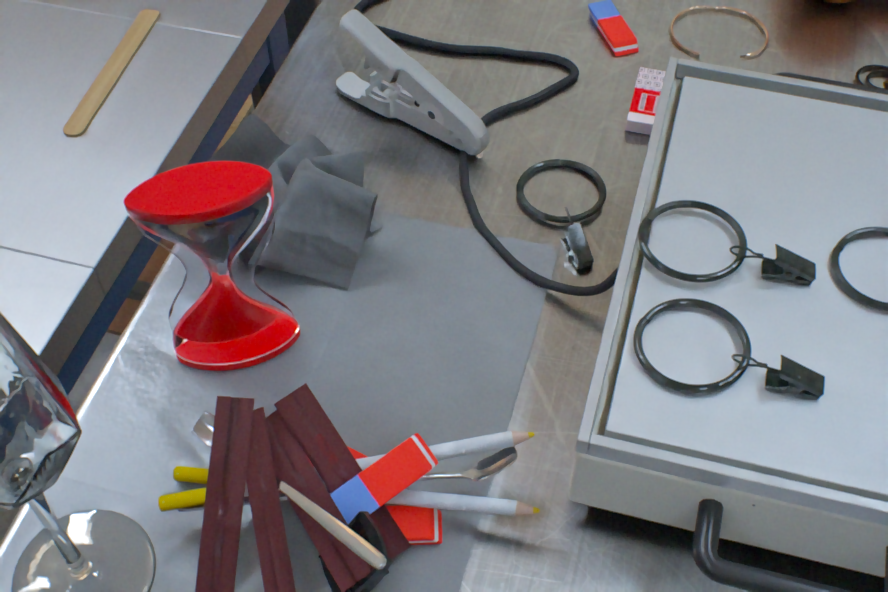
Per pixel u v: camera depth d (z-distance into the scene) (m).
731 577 0.495
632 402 0.531
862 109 0.666
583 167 0.730
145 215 0.529
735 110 0.666
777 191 0.622
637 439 0.520
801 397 0.532
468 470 0.570
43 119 0.775
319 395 0.619
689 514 0.537
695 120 0.661
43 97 0.791
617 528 0.566
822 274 0.582
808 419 0.524
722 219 0.608
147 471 0.589
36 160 0.748
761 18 0.840
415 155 0.746
